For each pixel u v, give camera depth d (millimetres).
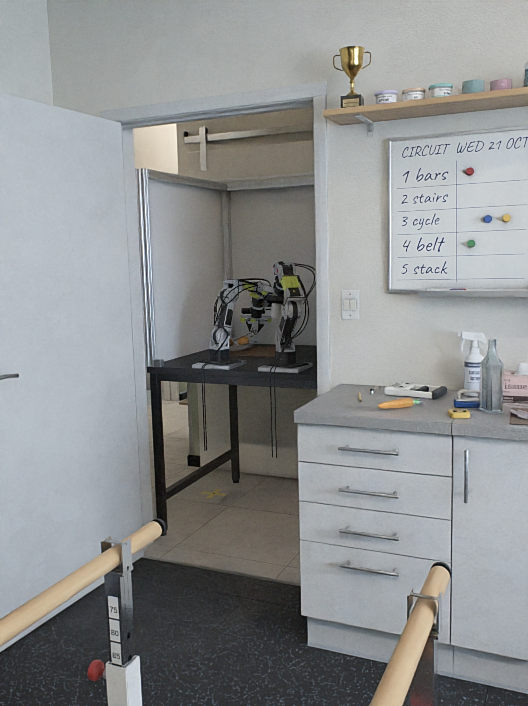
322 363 2804
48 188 2661
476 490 2144
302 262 4042
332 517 2356
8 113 2471
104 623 2726
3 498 2516
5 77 2914
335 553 2369
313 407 2375
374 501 2286
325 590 2404
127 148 3167
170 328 3653
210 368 3322
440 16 2458
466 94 2262
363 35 2576
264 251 4127
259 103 2769
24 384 2587
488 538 2149
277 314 3370
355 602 2364
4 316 2489
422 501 2219
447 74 2475
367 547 2318
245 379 3254
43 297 2659
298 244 4037
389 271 2638
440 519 2204
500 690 2249
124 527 3172
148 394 7276
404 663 977
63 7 3091
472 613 2202
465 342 2576
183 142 4445
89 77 3085
